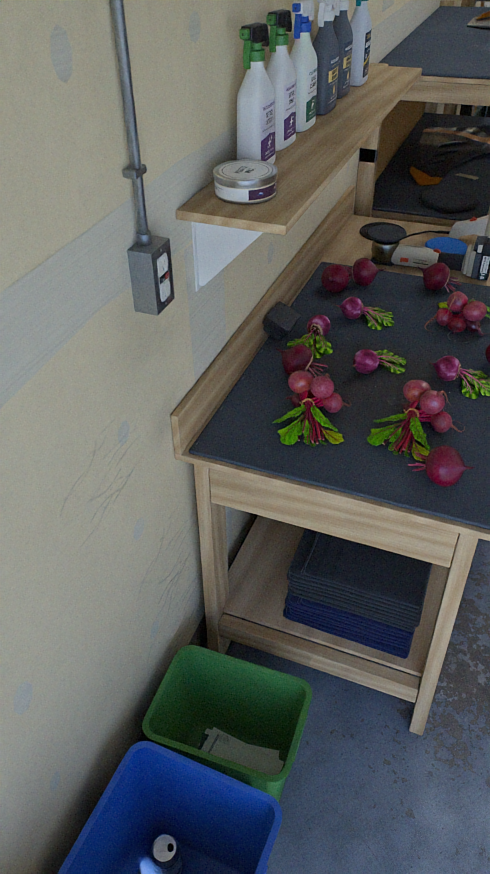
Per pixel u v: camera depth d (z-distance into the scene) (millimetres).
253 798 1443
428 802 1768
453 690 2004
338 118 1753
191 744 1886
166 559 1657
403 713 1951
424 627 1911
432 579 2040
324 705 1971
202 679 1828
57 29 887
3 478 985
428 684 1752
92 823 1400
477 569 2347
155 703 1660
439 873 1647
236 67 1412
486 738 1895
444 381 1735
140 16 1054
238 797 1467
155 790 1609
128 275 1185
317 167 1468
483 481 1448
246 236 1357
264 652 2106
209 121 1350
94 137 1009
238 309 1738
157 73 1133
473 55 2569
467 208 2654
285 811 1754
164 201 1248
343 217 2498
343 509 1497
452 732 1908
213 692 1842
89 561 1287
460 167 3066
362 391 1706
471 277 2187
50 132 916
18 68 838
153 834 1699
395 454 1512
